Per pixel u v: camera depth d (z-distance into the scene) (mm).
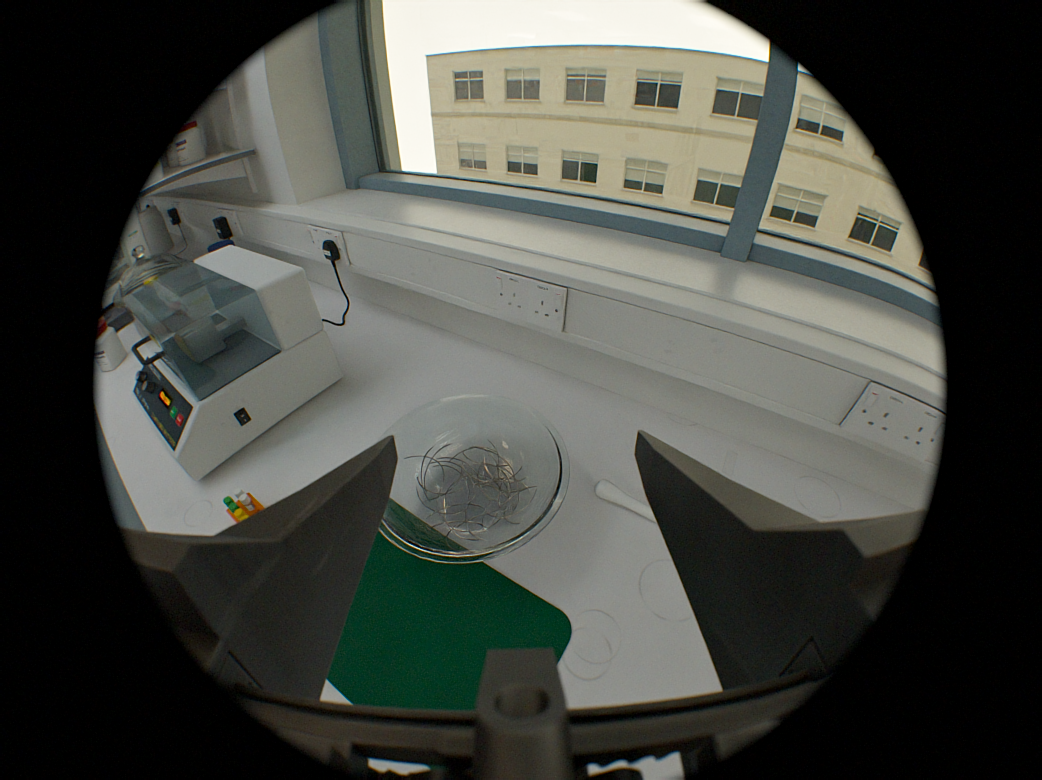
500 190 925
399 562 510
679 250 710
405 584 487
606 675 406
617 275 627
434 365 859
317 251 972
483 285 738
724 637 79
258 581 62
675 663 413
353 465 101
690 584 93
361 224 853
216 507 565
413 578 493
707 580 86
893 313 549
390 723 50
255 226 1109
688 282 599
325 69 903
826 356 469
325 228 986
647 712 51
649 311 582
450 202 968
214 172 963
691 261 669
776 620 63
